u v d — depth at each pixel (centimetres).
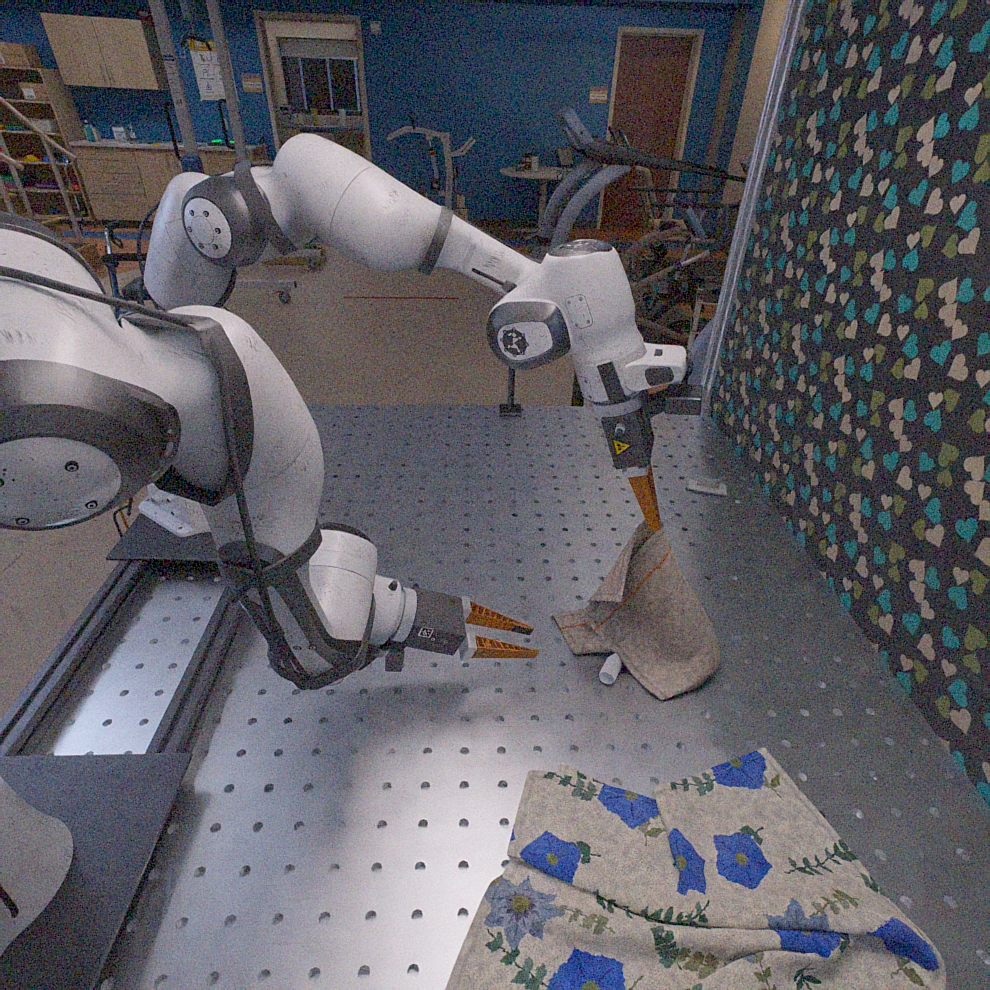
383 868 69.5
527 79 721.6
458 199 718.1
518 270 80.2
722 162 727.2
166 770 73.7
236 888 67.3
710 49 714.3
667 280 529.6
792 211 125.9
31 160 710.7
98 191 713.5
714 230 752.0
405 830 73.2
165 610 102.3
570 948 62.9
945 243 85.3
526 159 727.4
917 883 69.9
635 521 127.6
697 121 754.8
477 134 751.1
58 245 37.9
